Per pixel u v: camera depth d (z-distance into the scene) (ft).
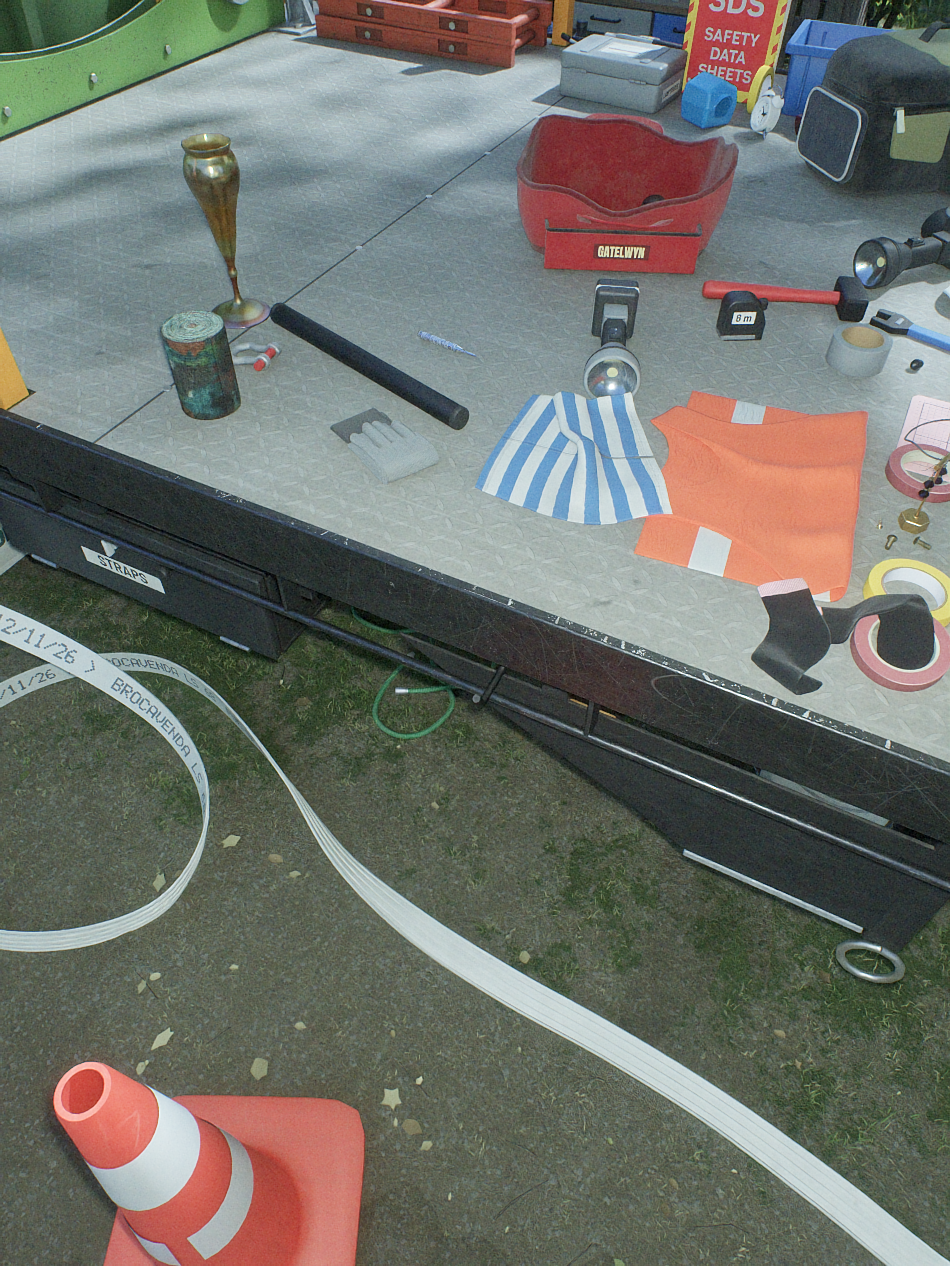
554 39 9.245
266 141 7.313
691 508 4.143
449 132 7.503
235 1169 3.764
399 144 7.303
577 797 6.796
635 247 5.607
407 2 9.538
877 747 3.235
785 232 6.255
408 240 6.095
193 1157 3.306
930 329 5.359
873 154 6.381
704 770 4.172
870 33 7.858
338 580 4.128
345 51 9.020
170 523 4.487
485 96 8.137
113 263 5.812
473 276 5.750
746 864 4.534
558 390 4.860
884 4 20.556
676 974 5.886
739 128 7.653
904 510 4.120
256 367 4.895
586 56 7.839
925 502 4.244
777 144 7.407
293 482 4.289
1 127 7.177
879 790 3.377
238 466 4.369
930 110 6.199
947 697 3.440
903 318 5.360
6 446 4.743
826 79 6.564
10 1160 5.109
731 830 4.395
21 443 4.647
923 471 4.393
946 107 6.200
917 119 6.183
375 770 6.929
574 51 7.895
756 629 3.671
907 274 5.843
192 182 4.683
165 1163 3.105
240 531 4.236
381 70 8.616
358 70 8.607
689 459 4.408
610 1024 5.522
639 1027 5.654
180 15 8.355
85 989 5.769
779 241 6.155
